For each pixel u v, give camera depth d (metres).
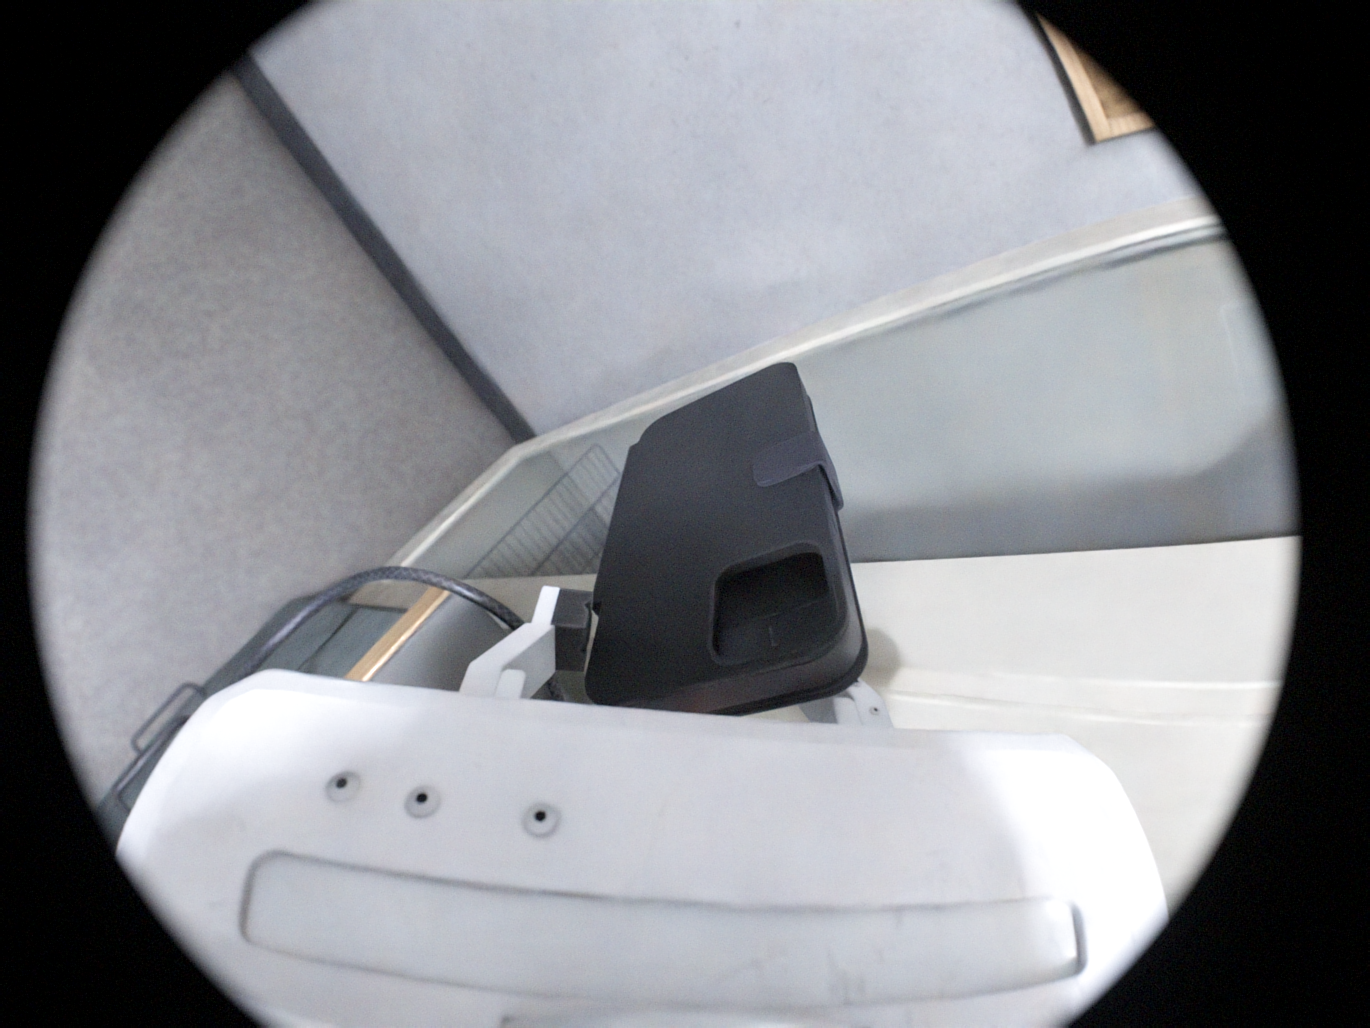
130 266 0.856
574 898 0.085
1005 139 0.506
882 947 0.083
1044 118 0.472
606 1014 0.063
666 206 0.764
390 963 0.073
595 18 0.619
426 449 1.246
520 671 0.129
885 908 0.088
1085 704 0.188
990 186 0.545
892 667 0.236
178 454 0.918
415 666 0.344
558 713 0.112
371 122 0.913
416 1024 0.061
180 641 0.899
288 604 0.911
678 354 0.942
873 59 0.517
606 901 0.086
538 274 0.979
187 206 0.925
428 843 0.087
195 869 0.074
